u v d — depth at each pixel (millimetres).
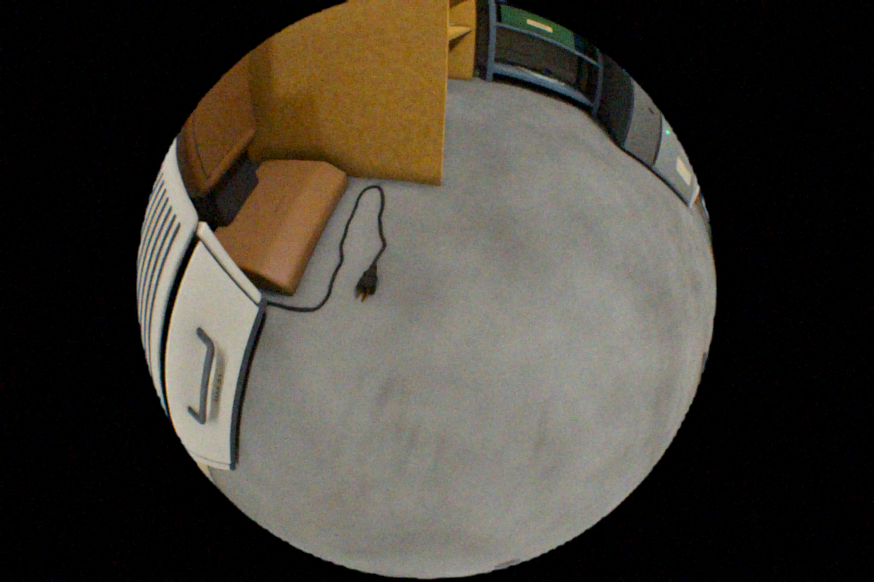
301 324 450
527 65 1095
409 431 373
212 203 383
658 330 434
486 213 568
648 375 386
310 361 420
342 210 572
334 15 190
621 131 752
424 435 370
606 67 550
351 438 363
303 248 480
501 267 506
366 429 372
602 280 496
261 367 408
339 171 569
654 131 548
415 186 605
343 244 529
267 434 348
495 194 597
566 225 562
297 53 292
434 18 233
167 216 139
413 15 227
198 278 227
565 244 536
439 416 384
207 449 182
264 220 467
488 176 627
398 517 293
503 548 232
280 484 299
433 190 599
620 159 766
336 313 461
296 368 413
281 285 440
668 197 715
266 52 239
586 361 417
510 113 824
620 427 343
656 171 758
